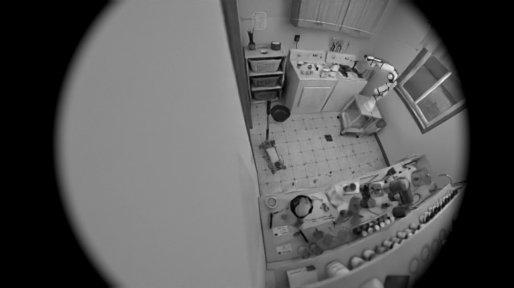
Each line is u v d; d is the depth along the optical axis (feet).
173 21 0.195
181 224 0.196
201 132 0.368
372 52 6.199
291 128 7.977
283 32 5.530
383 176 3.640
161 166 0.178
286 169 6.893
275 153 6.838
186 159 0.264
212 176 0.414
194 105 0.330
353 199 3.361
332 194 3.477
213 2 0.497
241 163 1.196
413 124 4.621
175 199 0.199
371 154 7.106
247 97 5.475
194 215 0.251
